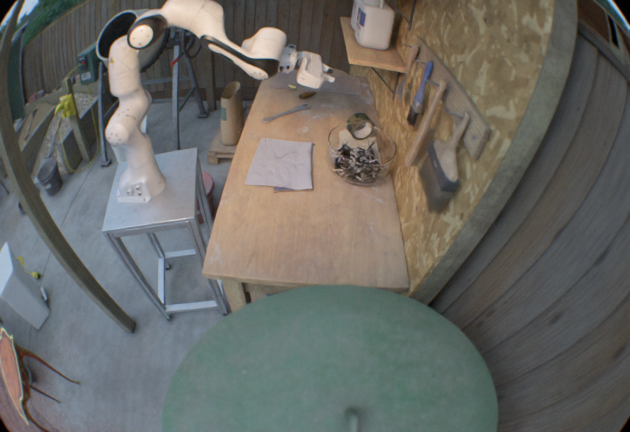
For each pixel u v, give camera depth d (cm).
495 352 61.5
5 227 173.8
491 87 49.8
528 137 45.4
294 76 171.2
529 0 27.4
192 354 44.6
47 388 103.0
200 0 62.2
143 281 127.5
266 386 42.0
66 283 161.8
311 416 39.3
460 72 62.8
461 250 73.5
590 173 34.7
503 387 53.2
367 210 110.4
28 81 218.6
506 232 65.3
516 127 44.5
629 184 22.4
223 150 238.3
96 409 112.6
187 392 39.9
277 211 106.5
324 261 96.0
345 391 42.4
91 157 241.6
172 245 195.3
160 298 156.9
